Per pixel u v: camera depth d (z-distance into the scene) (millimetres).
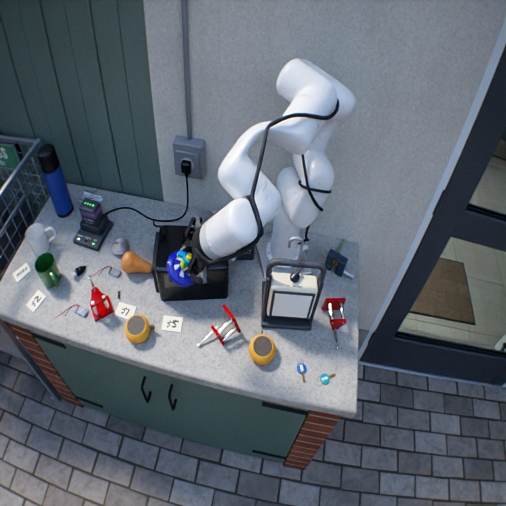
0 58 1130
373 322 1753
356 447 1769
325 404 1067
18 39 1078
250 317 1213
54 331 1118
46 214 1391
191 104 1160
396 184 1213
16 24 1039
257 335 1138
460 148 1069
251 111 1141
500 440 1795
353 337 1198
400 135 1090
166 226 1208
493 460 1731
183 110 1180
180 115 1195
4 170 1529
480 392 1958
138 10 976
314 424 1251
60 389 1637
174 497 1578
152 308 1201
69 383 1536
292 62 795
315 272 1334
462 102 967
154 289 1242
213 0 924
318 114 770
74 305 1176
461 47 866
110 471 1608
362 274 1543
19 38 1075
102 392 1498
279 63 1018
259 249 1358
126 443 1693
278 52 997
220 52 1026
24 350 1419
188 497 1585
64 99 1228
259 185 715
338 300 1193
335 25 913
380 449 1766
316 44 960
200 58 1048
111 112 1240
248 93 1101
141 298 1218
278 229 1225
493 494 1626
